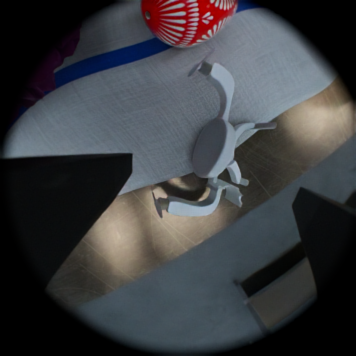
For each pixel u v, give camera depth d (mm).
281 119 145
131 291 1111
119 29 115
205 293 1201
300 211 61
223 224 148
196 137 134
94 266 136
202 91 131
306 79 143
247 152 144
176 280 1150
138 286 1114
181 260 1135
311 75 143
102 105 121
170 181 137
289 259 1283
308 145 152
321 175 1229
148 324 1169
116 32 115
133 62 121
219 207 146
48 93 114
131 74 122
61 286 134
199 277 1174
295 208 65
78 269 134
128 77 122
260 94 138
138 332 1169
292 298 1065
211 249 1158
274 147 147
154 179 133
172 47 123
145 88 124
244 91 135
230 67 131
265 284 1279
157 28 89
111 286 140
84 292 137
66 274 133
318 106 149
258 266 1240
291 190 1199
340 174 1265
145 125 128
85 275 136
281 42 135
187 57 126
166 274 1132
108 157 55
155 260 143
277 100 141
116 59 118
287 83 140
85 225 52
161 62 124
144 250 141
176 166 134
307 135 151
